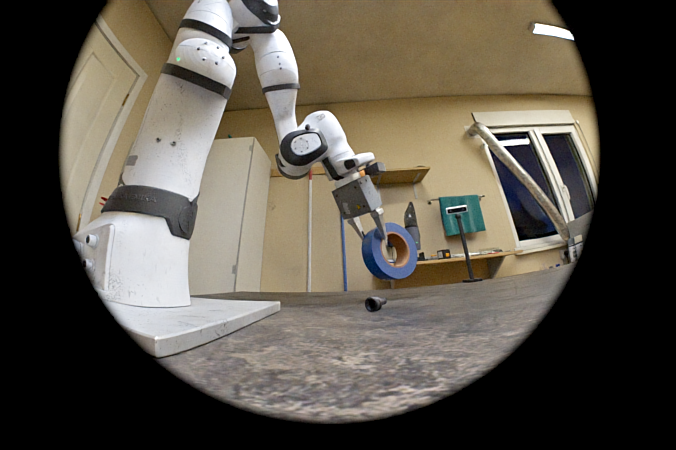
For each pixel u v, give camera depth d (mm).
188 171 324
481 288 553
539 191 1681
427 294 567
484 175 1923
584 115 2126
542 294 269
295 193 1981
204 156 365
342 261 1699
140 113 1395
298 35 1726
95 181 1039
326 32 1711
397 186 1942
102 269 207
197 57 316
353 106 2383
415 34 1730
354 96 2334
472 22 1618
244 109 2464
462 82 2176
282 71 587
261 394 87
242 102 2366
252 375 110
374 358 138
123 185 274
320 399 85
